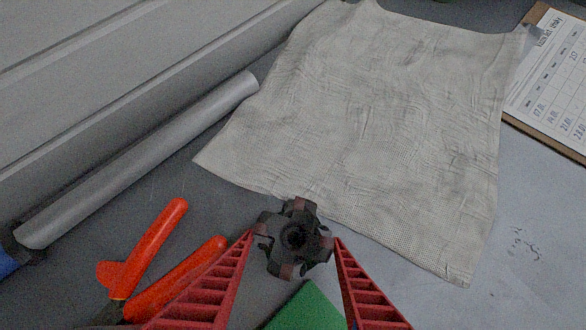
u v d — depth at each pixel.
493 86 0.258
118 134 0.259
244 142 0.249
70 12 0.168
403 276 0.196
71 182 0.259
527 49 0.280
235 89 0.249
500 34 0.287
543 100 0.257
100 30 0.188
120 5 0.185
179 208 0.206
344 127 0.252
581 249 0.200
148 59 0.227
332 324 0.181
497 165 0.231
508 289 0.190
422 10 0.327
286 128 0.254
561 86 0.263
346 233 0.211
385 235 0.208
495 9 0.324
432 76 0.278
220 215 0.221
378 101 0.266
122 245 0.212
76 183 0.238
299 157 0.241
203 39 0.252
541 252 0.200
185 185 0.233
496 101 0.253
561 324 0.180
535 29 0.296
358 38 0.303
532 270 0.195
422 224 0.211
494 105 0.253
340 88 0.275
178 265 0.191
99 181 0.209
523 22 0.308
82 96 0.209
